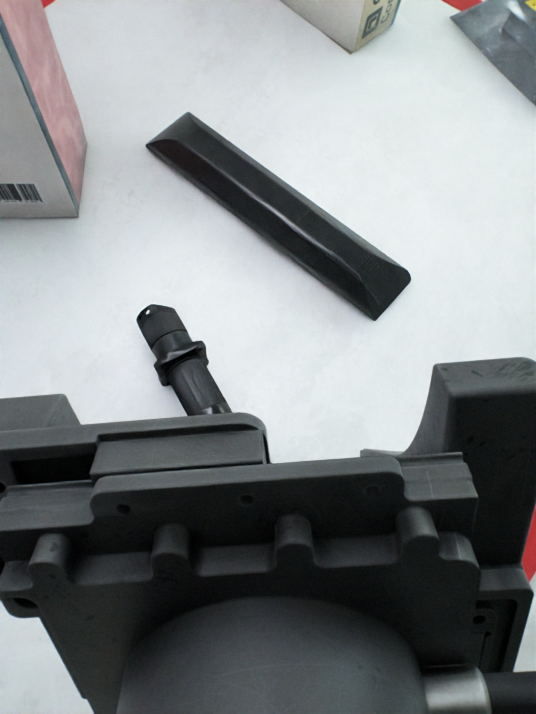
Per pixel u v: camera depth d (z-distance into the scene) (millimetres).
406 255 435
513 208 457
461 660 110
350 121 484
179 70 498
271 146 470
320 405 386
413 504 94
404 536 91
